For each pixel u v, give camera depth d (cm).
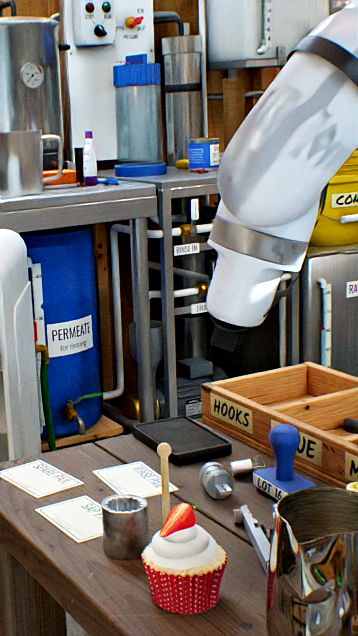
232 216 75.2
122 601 79.1
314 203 73.6
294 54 68.4
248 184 69.2
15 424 166.0
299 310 280.4
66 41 285.9
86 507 97.3
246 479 102.2
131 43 294.8
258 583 80.6
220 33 298.3
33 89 256.6
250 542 88.3
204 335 312.1
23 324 179.6
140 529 85.9
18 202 227.4
